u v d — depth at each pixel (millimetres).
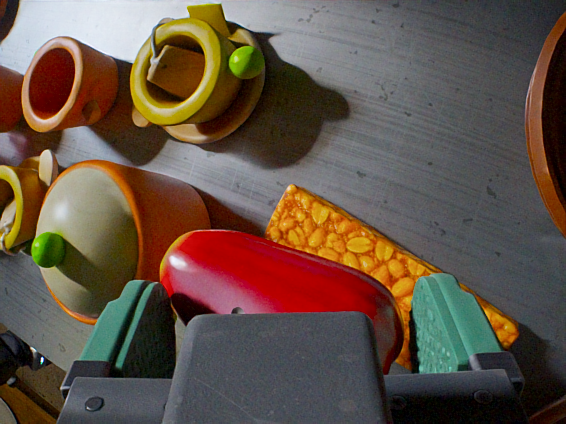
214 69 203
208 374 74
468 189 216
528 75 197
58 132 282
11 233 263
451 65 207
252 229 252
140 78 216
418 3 204
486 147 210
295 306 154
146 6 246
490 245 218
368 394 71
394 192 227
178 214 222
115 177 193
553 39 138
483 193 215
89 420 92
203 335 81
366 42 216
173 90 222
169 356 163
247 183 248
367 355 78
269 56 231
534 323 219
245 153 245
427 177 221
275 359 77
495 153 209
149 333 141
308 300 155
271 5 225
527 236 212
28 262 312
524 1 189
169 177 240
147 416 95
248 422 66
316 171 236
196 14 218
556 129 152
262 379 73
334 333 82
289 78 230
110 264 191
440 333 135
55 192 194
